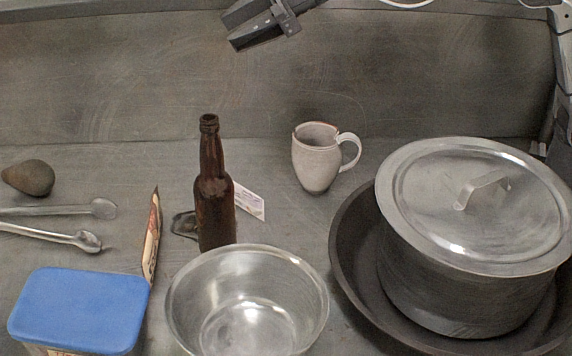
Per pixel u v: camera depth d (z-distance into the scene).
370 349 0.754
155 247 0.848
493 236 0.700
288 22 0.746
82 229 0.930
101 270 0.859
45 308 0.687
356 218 0.907
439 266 0.691
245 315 0.798
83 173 1.052
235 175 1.053
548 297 0.819
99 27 0.985
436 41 1.036
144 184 1.028
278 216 0.966
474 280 0.677
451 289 0.699
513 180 0.793
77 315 0.681
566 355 0.733
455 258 0.671
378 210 0.946
